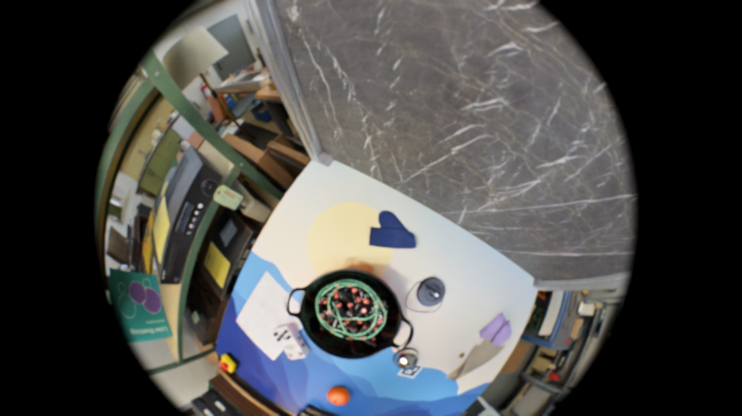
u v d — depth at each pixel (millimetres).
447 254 432
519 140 131
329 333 342
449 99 157
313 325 331
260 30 87
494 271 405
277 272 418
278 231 458
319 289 378
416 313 381
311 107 318
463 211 374
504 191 225
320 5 69
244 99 1967
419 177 367
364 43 129
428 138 246
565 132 59
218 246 516
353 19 92
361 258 435
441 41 87
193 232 261
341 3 66
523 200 202
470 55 84
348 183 506
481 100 128
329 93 253
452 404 215
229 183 345
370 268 426
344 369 319
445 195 366
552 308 531
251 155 432
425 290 390
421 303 380
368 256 436
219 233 558
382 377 307
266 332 349
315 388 281
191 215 243
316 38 133
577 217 99
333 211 477
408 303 392
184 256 234
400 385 290
